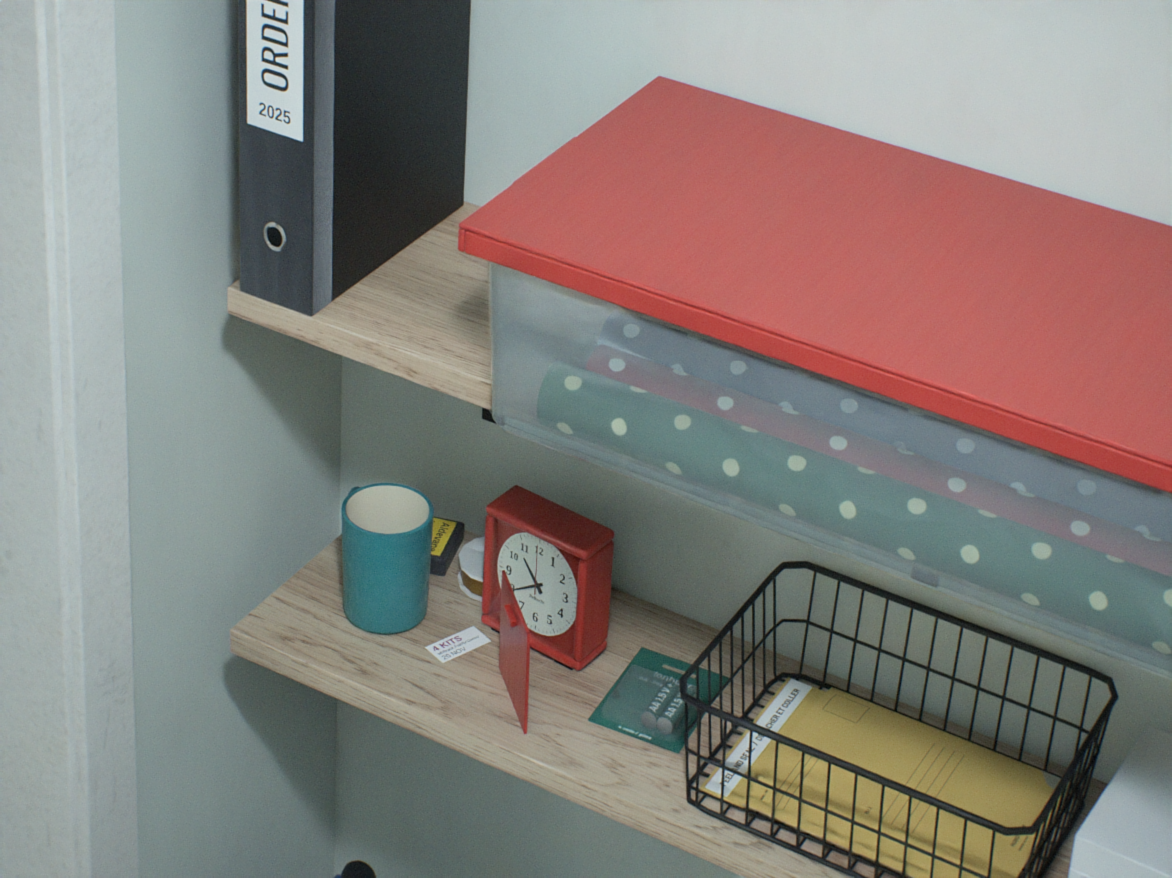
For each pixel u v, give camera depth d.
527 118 2.182
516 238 1.831
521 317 2.074
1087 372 1.717
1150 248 1.879
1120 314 1.790
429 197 2.176
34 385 2.002
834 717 2.149
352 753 2.574
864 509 1.793
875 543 1.800
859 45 1.997
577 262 1.806
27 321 1.980
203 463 2.219
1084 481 1.819
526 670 2.103
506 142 2.202
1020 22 1.922
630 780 2.091
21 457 2.040
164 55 2.013
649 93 2.060
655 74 2.101
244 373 2.241
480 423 2.332
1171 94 1.883
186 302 2.130
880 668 2.204
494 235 1.834
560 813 2.459
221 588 2.300
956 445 1.856
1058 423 1.658
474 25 2.174
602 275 1.798
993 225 1.896
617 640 2.254
